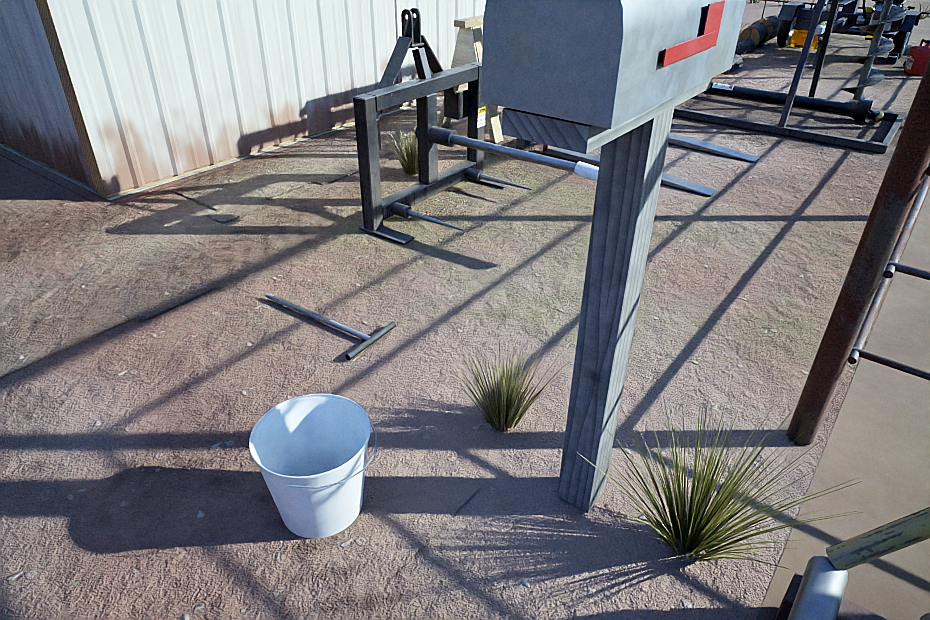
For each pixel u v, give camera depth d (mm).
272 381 2036
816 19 4059
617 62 773
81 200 3280
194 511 1596
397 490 1659
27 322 2308
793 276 2665
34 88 3308
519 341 2249
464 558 1499
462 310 2418
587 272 1296
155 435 1821
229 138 3725
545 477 1714
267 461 1542
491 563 1488
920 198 1905
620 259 1234
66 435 1820
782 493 1674
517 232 3002
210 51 3457
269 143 3960
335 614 1369
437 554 1507
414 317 2374
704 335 2291
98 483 1669
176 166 3511
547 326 2331
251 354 2161
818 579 1241
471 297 2499
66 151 3396
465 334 2283
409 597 1413
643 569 1478
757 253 2840
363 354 2176
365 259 2760
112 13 3014
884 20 4066
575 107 833
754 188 3502
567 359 2162
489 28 863
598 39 776
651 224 1252
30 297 2452
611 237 1226
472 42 3888
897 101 5088
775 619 1332
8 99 3602
